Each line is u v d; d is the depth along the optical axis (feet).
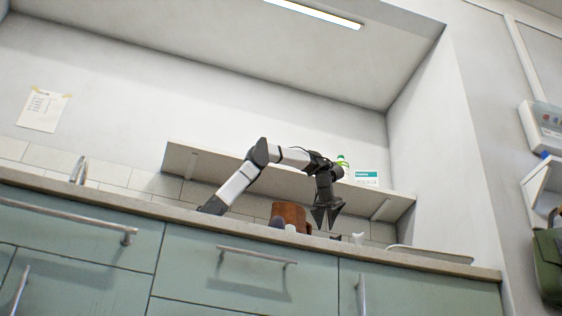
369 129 8.579
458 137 6.427
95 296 3.453
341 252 4.408
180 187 6.503
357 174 7.400
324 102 8.600
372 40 7.823
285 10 7.421
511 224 5.303
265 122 7.818
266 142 5.729
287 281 4.105
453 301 4.565
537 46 8.278
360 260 4.517
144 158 6.605
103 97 6.977
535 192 5.489
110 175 6.226
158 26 7.617
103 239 3.747
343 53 8.015
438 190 6.546
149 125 6.974
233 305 3.804
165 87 7.523
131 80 7.363
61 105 6.621
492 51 7.564
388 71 8.286
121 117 6.879
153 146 6.779
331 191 6.109
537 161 6.201
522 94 7.093
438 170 6.688
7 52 6.823
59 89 6.775
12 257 3.402
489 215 5.370
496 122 6.405
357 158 8.044
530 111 6.522
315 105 8.472
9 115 6.219
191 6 7.358
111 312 3.426
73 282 3.454
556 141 6.304
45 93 6.642
